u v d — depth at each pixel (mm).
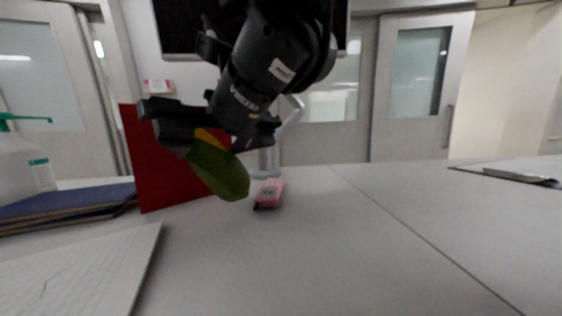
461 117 3395
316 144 2020
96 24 1724
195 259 227
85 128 1789
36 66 1698
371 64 1888
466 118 3318
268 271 203
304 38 153
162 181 362
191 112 178
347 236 256
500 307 167
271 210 338
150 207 357
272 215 319
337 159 2064
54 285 196
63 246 256
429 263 209
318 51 154
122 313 160
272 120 256
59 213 328
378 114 1940
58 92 1740
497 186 420
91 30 1741
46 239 298
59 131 1786
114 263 216
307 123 1968
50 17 1624
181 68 1851
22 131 1791
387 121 1959
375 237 252
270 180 443
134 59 1820
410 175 508
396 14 1771
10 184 418
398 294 174
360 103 1957
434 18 1795
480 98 3114
